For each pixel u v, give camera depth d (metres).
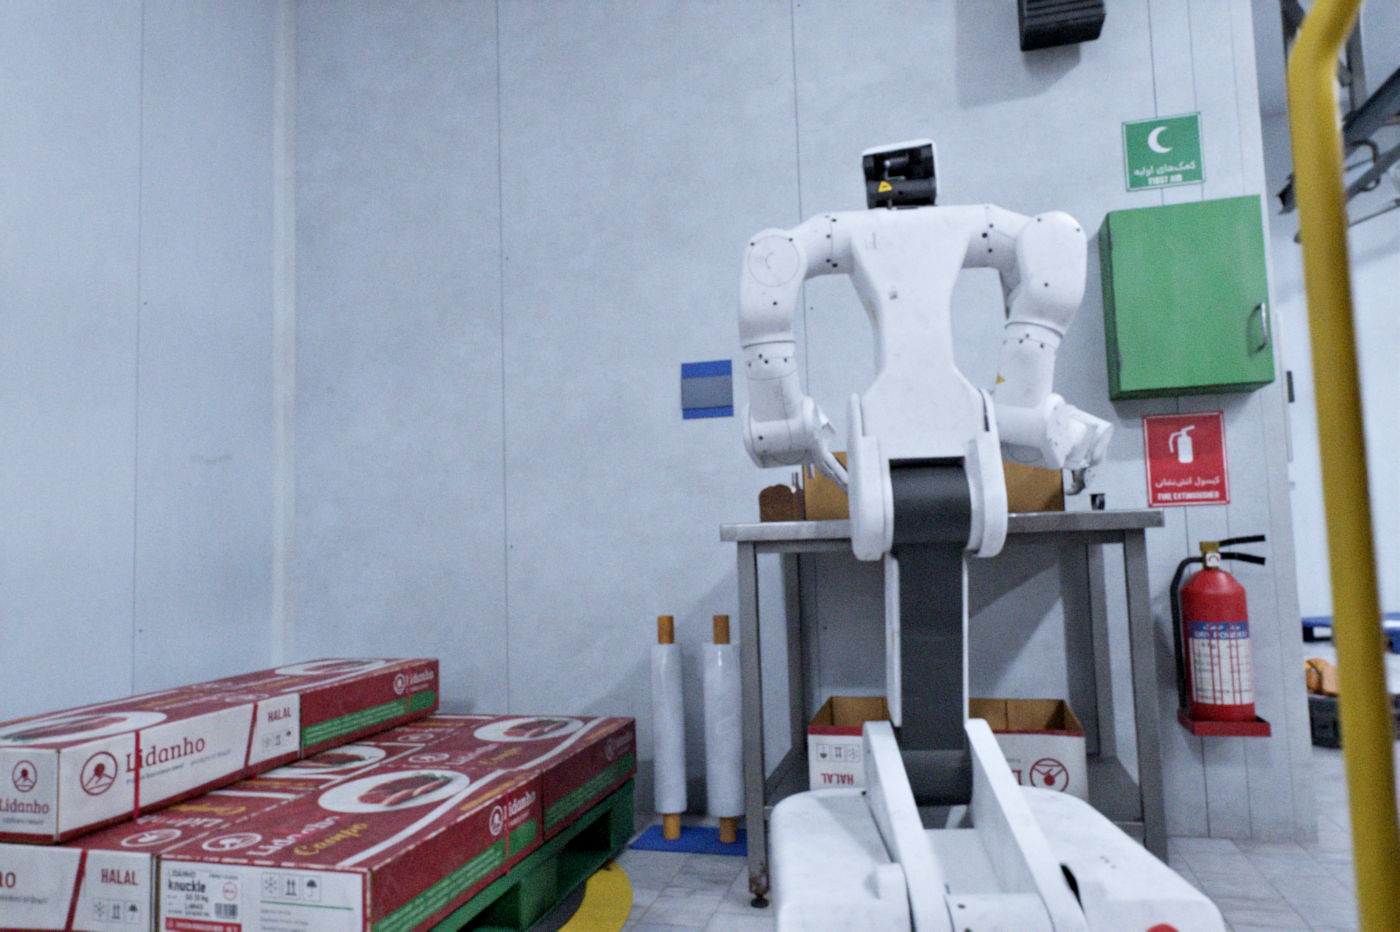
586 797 2.213
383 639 3.099
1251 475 2.454
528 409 3.017
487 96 3.135
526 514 2.994
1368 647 0.583
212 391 2.957
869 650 2.682
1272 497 2.436
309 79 3.330
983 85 2.706
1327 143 0.608
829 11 2.842
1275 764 2.395
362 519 3.151
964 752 1.452
